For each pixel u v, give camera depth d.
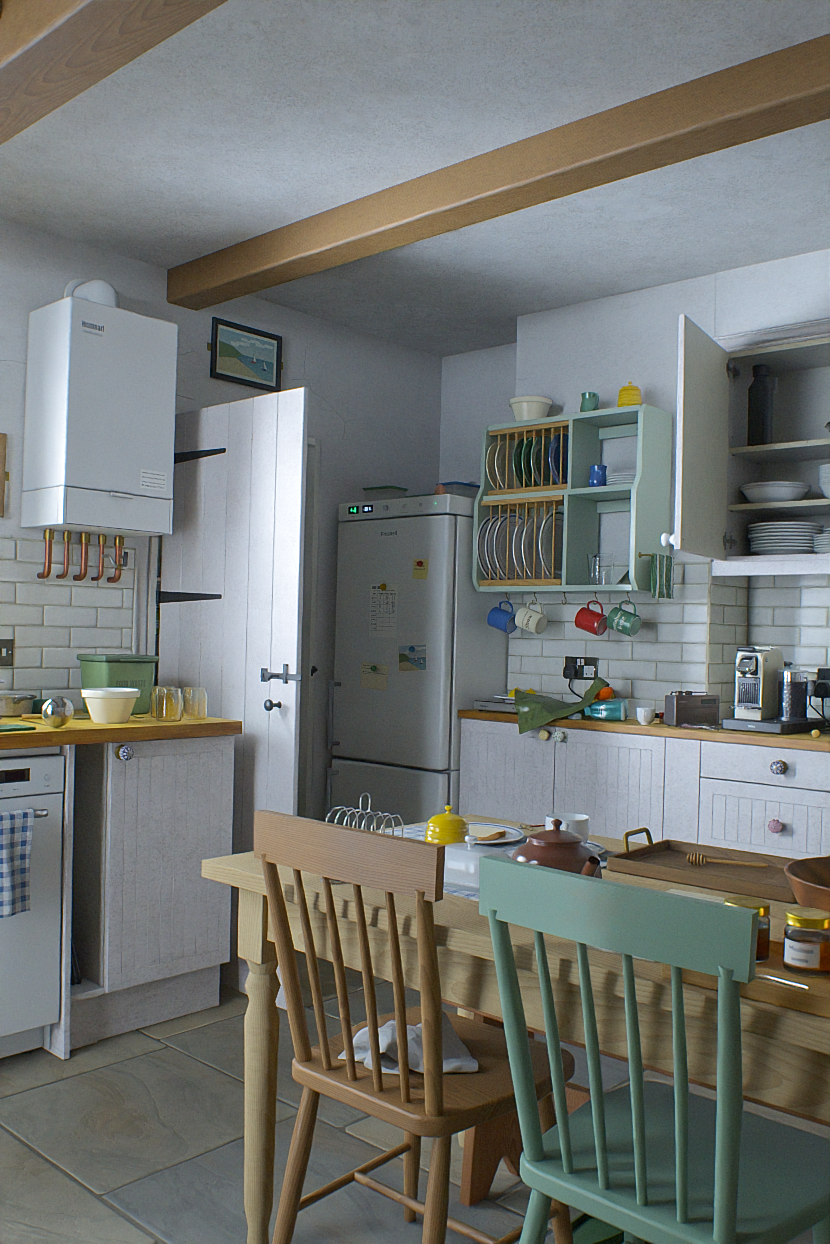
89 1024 2.938
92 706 3.012
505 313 4.167
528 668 4.119
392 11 2.126
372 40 2.237
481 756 3.910
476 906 1.674
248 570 3.405
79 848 3.042
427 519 3.981
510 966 1.441
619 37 2.195
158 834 3.057
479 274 3.719
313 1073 1.750
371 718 4.159
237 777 3.418
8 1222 2.029
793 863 1.599
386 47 2.264
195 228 3.346
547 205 3.097
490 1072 1.769
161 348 3.410
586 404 3.807
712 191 2.955
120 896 2.964
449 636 3.935
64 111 2.576
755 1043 1.290
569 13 2.114
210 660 3.527
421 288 3.890
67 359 3.168
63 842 2.838
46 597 3.410
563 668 4.014
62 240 3.433
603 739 3.557
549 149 2.621
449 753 3.968
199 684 3.569
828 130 2.564
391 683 4.090
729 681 3.726
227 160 2.846
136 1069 2.788
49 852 2.800
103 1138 2.396
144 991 3.086
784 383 3.741
